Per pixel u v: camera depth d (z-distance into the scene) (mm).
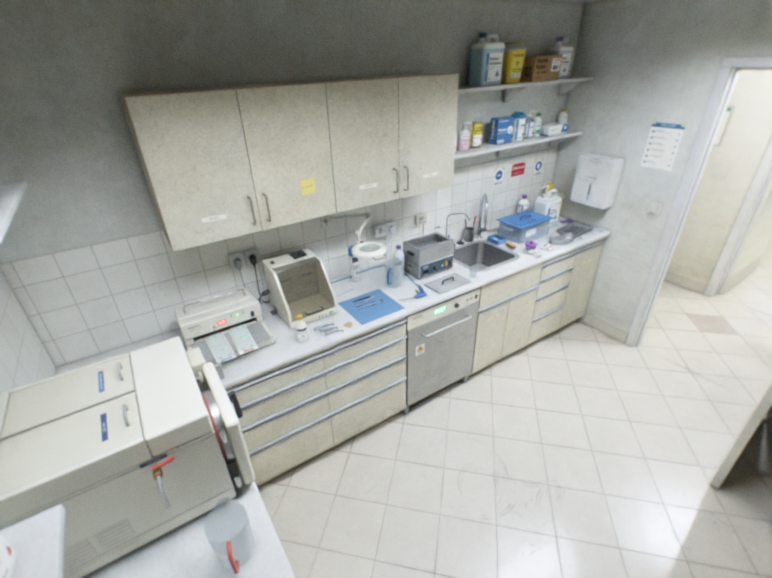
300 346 2106
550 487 2344
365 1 2116
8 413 1205
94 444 1094
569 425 2725
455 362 2867
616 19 2796
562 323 3514
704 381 3035
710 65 2452
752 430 2056
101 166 1802
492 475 2424
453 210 3075
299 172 1960
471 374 3186
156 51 1740
